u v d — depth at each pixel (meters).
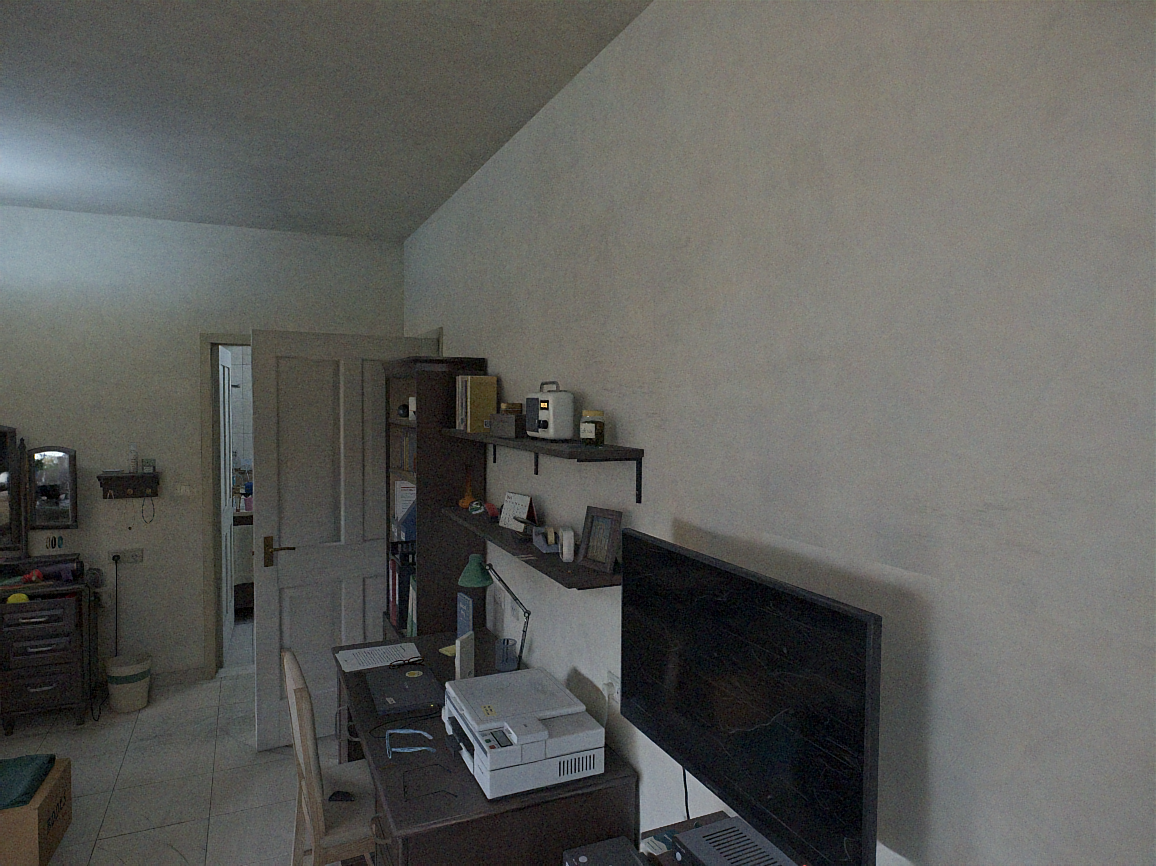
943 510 1.137
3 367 4.081
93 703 4.202
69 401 4.214
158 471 4.414
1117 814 0.913
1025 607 1.019
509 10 1.971
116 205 4.045
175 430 4.443
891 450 1.227
